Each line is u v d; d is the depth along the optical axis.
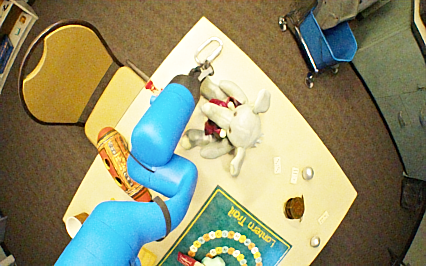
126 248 0.206
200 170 0.637
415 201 1.202
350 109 1.412
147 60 1.356
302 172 0.648
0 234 1.216
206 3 1.363
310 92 1.397
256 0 1.374
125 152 0.563
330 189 0.653
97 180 0.626
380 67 1.042
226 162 0.639
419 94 0.777
